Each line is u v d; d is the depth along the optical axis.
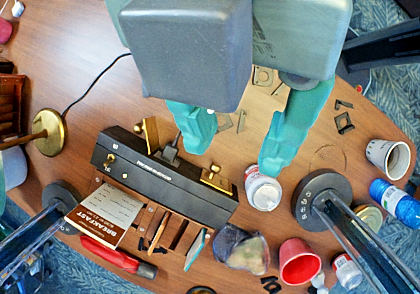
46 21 0.456
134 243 0.587
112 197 0.466
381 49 0.712
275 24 0.060
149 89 0.074
